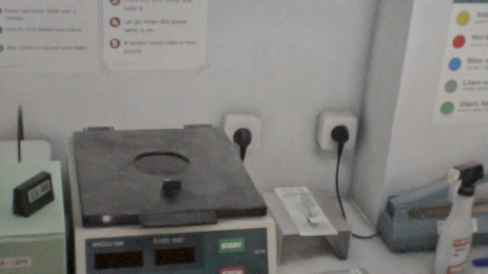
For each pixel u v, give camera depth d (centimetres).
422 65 153.2
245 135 161.9
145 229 120.4
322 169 177.4
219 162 139.2
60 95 154.6
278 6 158.1
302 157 174.7
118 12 150.3
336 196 181.1
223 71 161.1
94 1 148.3
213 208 123.6
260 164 172.7
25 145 151.2
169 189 126.9
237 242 123.8
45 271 112.6
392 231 158.2
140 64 155.9
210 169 136.3
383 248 161.3
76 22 149.2
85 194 124.4
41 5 146.2
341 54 166.2
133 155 139.1
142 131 149.2
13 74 150.4
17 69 150.2
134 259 119.7
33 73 151.3
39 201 116.7
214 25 156.4
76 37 150.4
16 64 149.7
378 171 165.1
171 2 152.1
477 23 152.3
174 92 160.4
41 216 115.2
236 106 165.2
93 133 146.6
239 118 163.4
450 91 157.4
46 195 118.1
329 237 163.4
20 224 112.7
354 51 166.7
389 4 157.3
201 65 159.3
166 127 163.3
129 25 151.9
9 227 111.7
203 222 120.5
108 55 153.4
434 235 159.9
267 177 174.6
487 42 154.7
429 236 159.7
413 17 148.3
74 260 123.4
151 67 156.8
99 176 130.5
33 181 115.5
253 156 171.4
